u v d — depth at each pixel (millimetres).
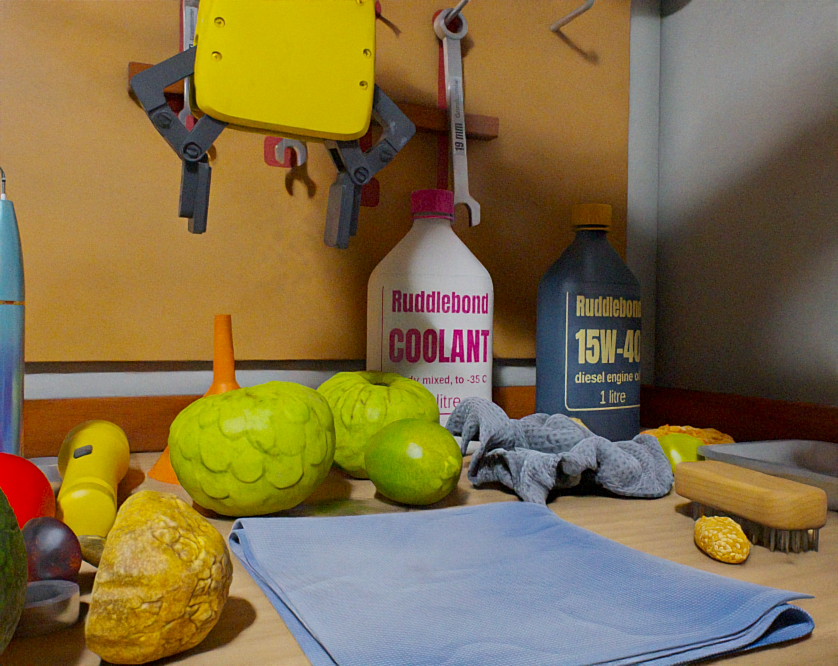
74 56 657
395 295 670
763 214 827
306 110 435
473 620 296
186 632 264
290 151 741
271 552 366
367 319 700
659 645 271
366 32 440
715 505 440
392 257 683
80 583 345
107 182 670
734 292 860
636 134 950
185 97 667
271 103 427
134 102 679
